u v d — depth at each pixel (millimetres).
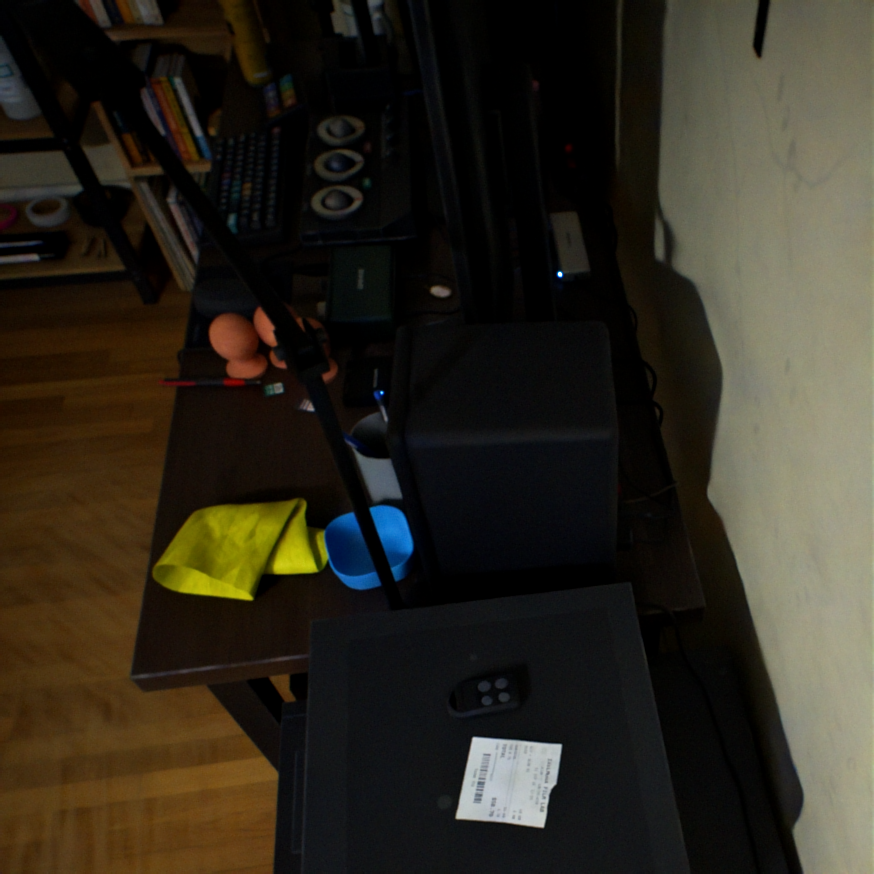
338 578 1018
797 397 749
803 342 717
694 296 1083
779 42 684
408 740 782
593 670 827
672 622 1029
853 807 740
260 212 1348
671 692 1017
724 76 840
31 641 1820
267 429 1145
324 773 764
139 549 1956
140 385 2239
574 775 768
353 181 1398
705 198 969
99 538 1969
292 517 1033
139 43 2176
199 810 1632
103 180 2463
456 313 1282
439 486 825
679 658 1042
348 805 748
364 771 765
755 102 759
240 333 1137
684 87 999
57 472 2072
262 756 1694
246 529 1001
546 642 842
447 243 1373
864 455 622
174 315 2389
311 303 1285
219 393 1178
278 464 1112
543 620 856
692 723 996
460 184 841
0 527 1979
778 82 697
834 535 702
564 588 985
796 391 749
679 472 1331
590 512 874
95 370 2264
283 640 971
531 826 742
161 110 2073
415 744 780
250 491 1087
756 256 812
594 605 868
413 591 1011
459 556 919
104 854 1583
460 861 724
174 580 1006
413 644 837
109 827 1610
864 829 720
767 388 831
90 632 1835
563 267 1312
